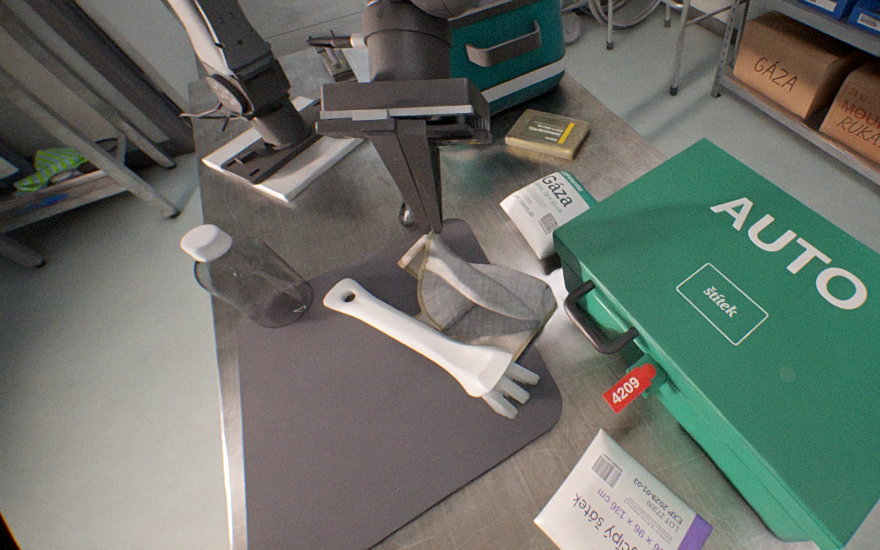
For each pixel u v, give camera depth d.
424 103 0.279
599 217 0.422
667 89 2.079
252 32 0.513
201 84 0.794
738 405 0.306
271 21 2.694
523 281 0.485
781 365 0.323
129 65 1.697
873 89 1.426
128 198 1.738
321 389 0.424
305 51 0.860
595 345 0.351
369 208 0.582
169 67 1.956
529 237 0.502
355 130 0.274
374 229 0.558
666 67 2.202
